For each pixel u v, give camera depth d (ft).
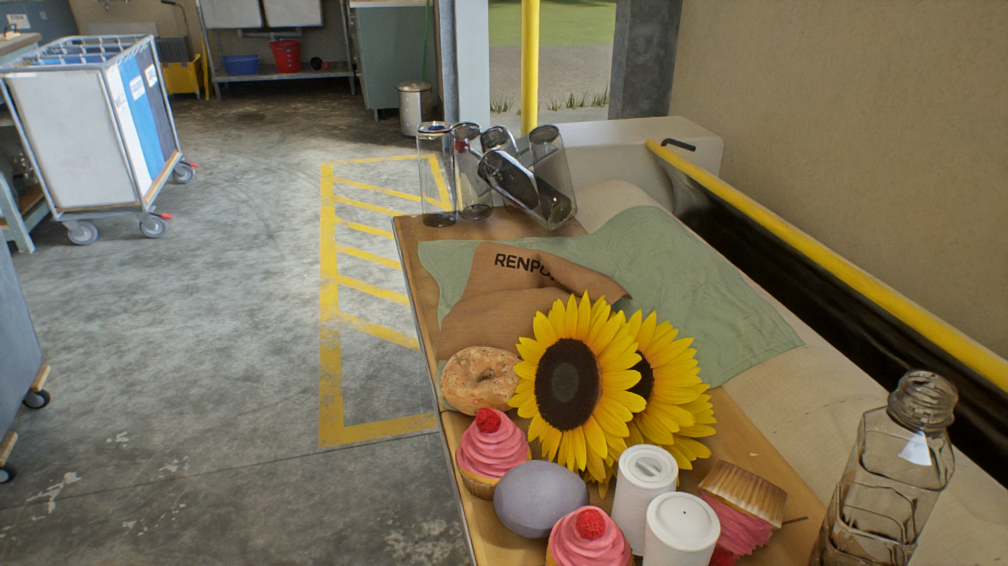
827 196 3.356
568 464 1.715
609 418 1.621
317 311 8.314
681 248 2.843
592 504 1.738
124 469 5.865
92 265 9.389
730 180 4.208
